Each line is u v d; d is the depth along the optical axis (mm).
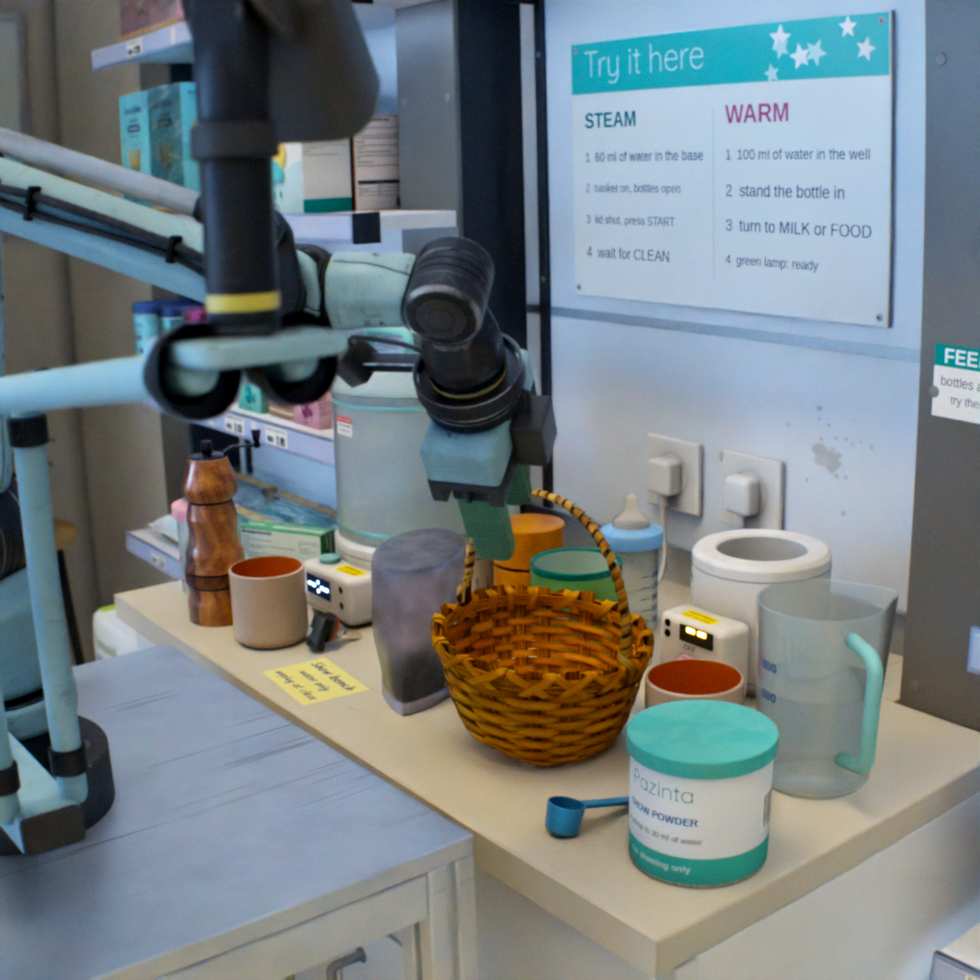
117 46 1965
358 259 744
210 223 469
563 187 1561
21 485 699
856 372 1257
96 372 521
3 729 710
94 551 3271
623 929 824
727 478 1380
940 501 1081
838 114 1208
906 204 1174
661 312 1464
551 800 945
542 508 1685
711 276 1383
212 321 479
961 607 1080
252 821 899
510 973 984
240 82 454
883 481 1253
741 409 1391
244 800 931
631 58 1419
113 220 753
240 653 1318
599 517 1612
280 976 796
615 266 1502
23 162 2976
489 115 1570
